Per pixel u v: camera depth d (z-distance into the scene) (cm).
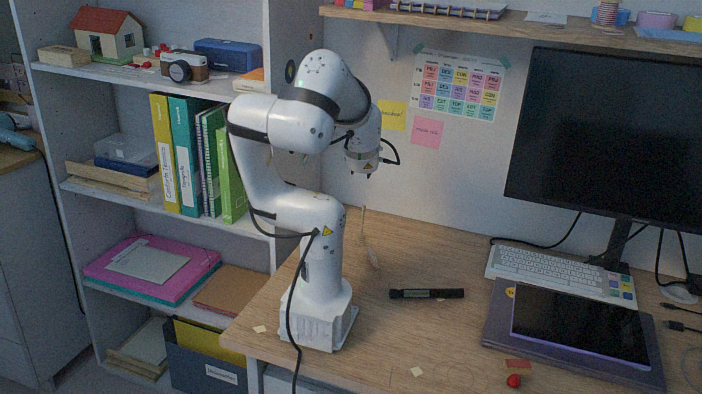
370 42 127.9
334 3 107.0
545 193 110.3
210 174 129.1
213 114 125.2
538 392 92.4
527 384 93.9
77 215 157.4
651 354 99.0
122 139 167.8
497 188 132.3
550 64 99.4
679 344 104.7
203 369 162.1
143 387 181.2
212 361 158.8
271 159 92.3
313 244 93.3
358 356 98.0
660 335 106.8
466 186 135.0
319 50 80.4
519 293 112.0
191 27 141.4
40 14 132.9
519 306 108.2
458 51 121.5
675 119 95.9
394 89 130.8
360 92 88.6
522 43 115.9
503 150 127.6
